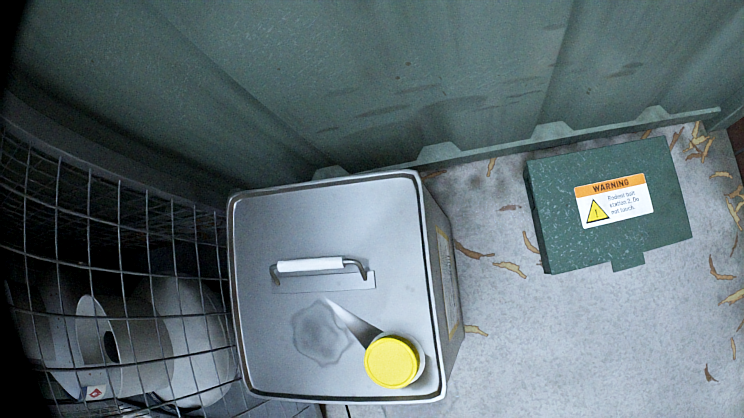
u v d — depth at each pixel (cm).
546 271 67.1
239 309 36.6
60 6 11.6
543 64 42.3
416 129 59.3
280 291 36.8
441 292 43.9
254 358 35.3
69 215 46.4
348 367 35.4
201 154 43.5
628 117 65.9
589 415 63.8
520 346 67.3
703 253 70.5
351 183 39.7
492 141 65.1
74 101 21.6
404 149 60.3
